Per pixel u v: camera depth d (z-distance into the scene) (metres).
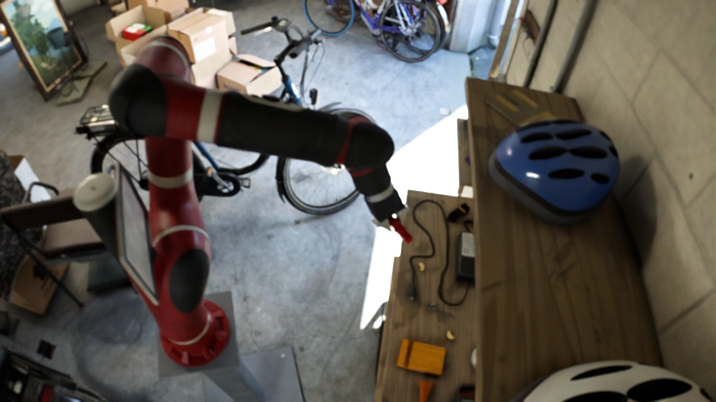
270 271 2.147
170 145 0.733
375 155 0.666
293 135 0.589
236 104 0.551
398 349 1.030
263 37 4.073
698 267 0.383
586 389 0.288
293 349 1.855
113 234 0.587
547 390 0.315
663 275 0.451
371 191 0.829
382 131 0.676
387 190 0.842
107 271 1.895
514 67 1.360
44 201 1.274
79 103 3.134
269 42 3.991
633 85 0.578
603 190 0.529
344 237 2.345
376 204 0.847
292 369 1.773
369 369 1.817
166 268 0.743
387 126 3.098
